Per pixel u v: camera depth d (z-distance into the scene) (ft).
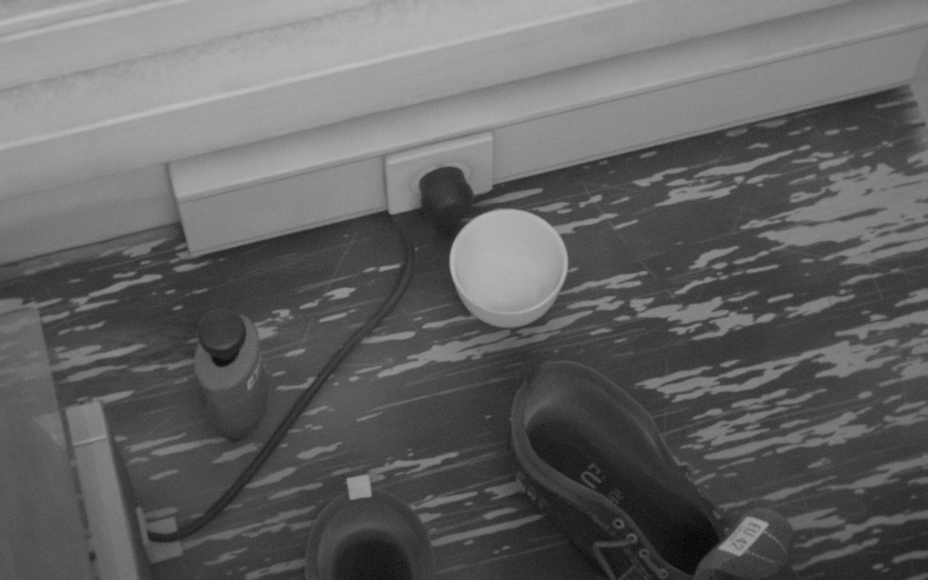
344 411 5.213
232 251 5.406
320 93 5.008
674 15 5.133
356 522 4.727
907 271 5.389
